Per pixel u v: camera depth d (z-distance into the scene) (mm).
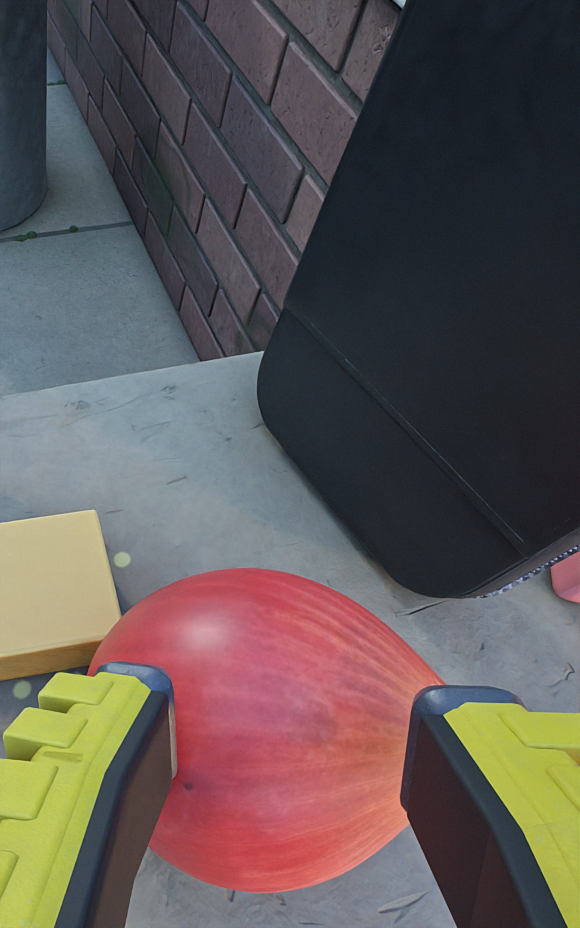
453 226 120
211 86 765
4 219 1125
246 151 718
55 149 1284
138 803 75
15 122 991
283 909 143
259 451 210
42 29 939
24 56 924
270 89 647
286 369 187
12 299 1058
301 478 205
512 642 178
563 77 95
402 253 133
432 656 175
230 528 194
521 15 97
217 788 95
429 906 145
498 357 123
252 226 741
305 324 170
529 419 122
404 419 152
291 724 93
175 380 225
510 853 53
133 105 1033
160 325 1038
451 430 140
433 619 181
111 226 1167
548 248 107
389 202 131
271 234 704
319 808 92
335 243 149
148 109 975
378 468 168
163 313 1052
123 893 68
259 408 207
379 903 145
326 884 146
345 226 144
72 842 59
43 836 59
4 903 52
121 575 185
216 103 762
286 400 192
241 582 113
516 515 134
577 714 68
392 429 158
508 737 67
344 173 138
